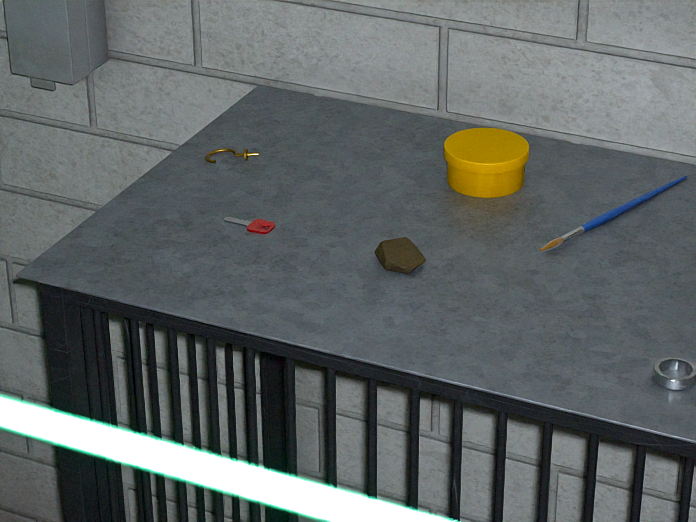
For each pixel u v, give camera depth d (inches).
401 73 73.13
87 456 65.52
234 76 77.21
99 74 80.16
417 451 58.25
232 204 65.54
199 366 85.68
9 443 94.31
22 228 86.68
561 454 78.48
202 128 78.99
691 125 68.46
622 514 78.51
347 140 70.45
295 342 56.84
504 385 54.50
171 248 62.53
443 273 60.78
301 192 66.38
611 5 67.64
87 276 60.78
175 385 61.64
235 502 80.06
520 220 64.23
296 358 58.13
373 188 66.63
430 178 67.35
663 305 58.74
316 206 65.34
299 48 74.78
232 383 76.90
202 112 78.58
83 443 8.24
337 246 62.57
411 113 72.73
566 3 68.43
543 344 56.61
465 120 73.09
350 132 71.12
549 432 55.45
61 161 83.57
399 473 83.18
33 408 8.40
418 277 60.55
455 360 55.80
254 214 64.81
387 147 69.84
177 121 79.43
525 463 79.74
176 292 59.76
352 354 56.16
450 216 64.55
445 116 73.43
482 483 81.23
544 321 57.88
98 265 61.47
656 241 62.73
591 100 69.86
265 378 80.10
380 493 84.60
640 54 68.30
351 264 61.40
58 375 63.44
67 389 63.57
